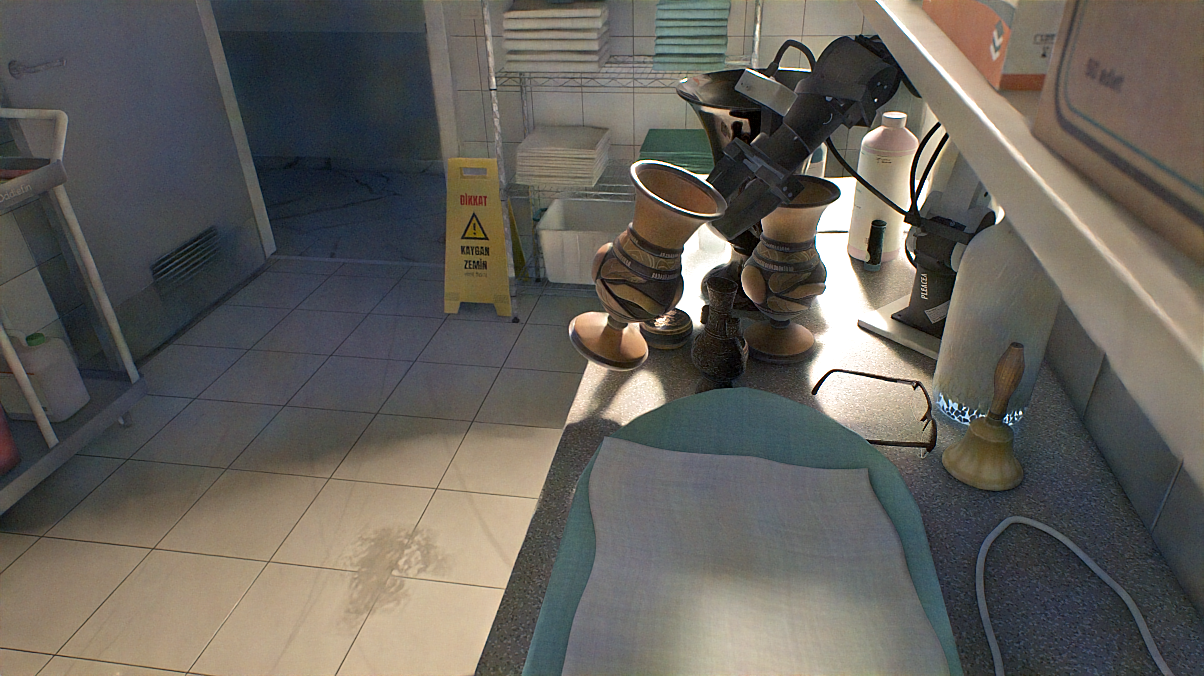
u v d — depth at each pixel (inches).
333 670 68.59
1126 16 9.19
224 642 71.54
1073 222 8.92
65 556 81.55
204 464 93.86
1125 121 9.10
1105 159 9.50
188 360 114.91
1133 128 8.92
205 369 112.60
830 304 48.25
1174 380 6.68
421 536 82.32
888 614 24.14
